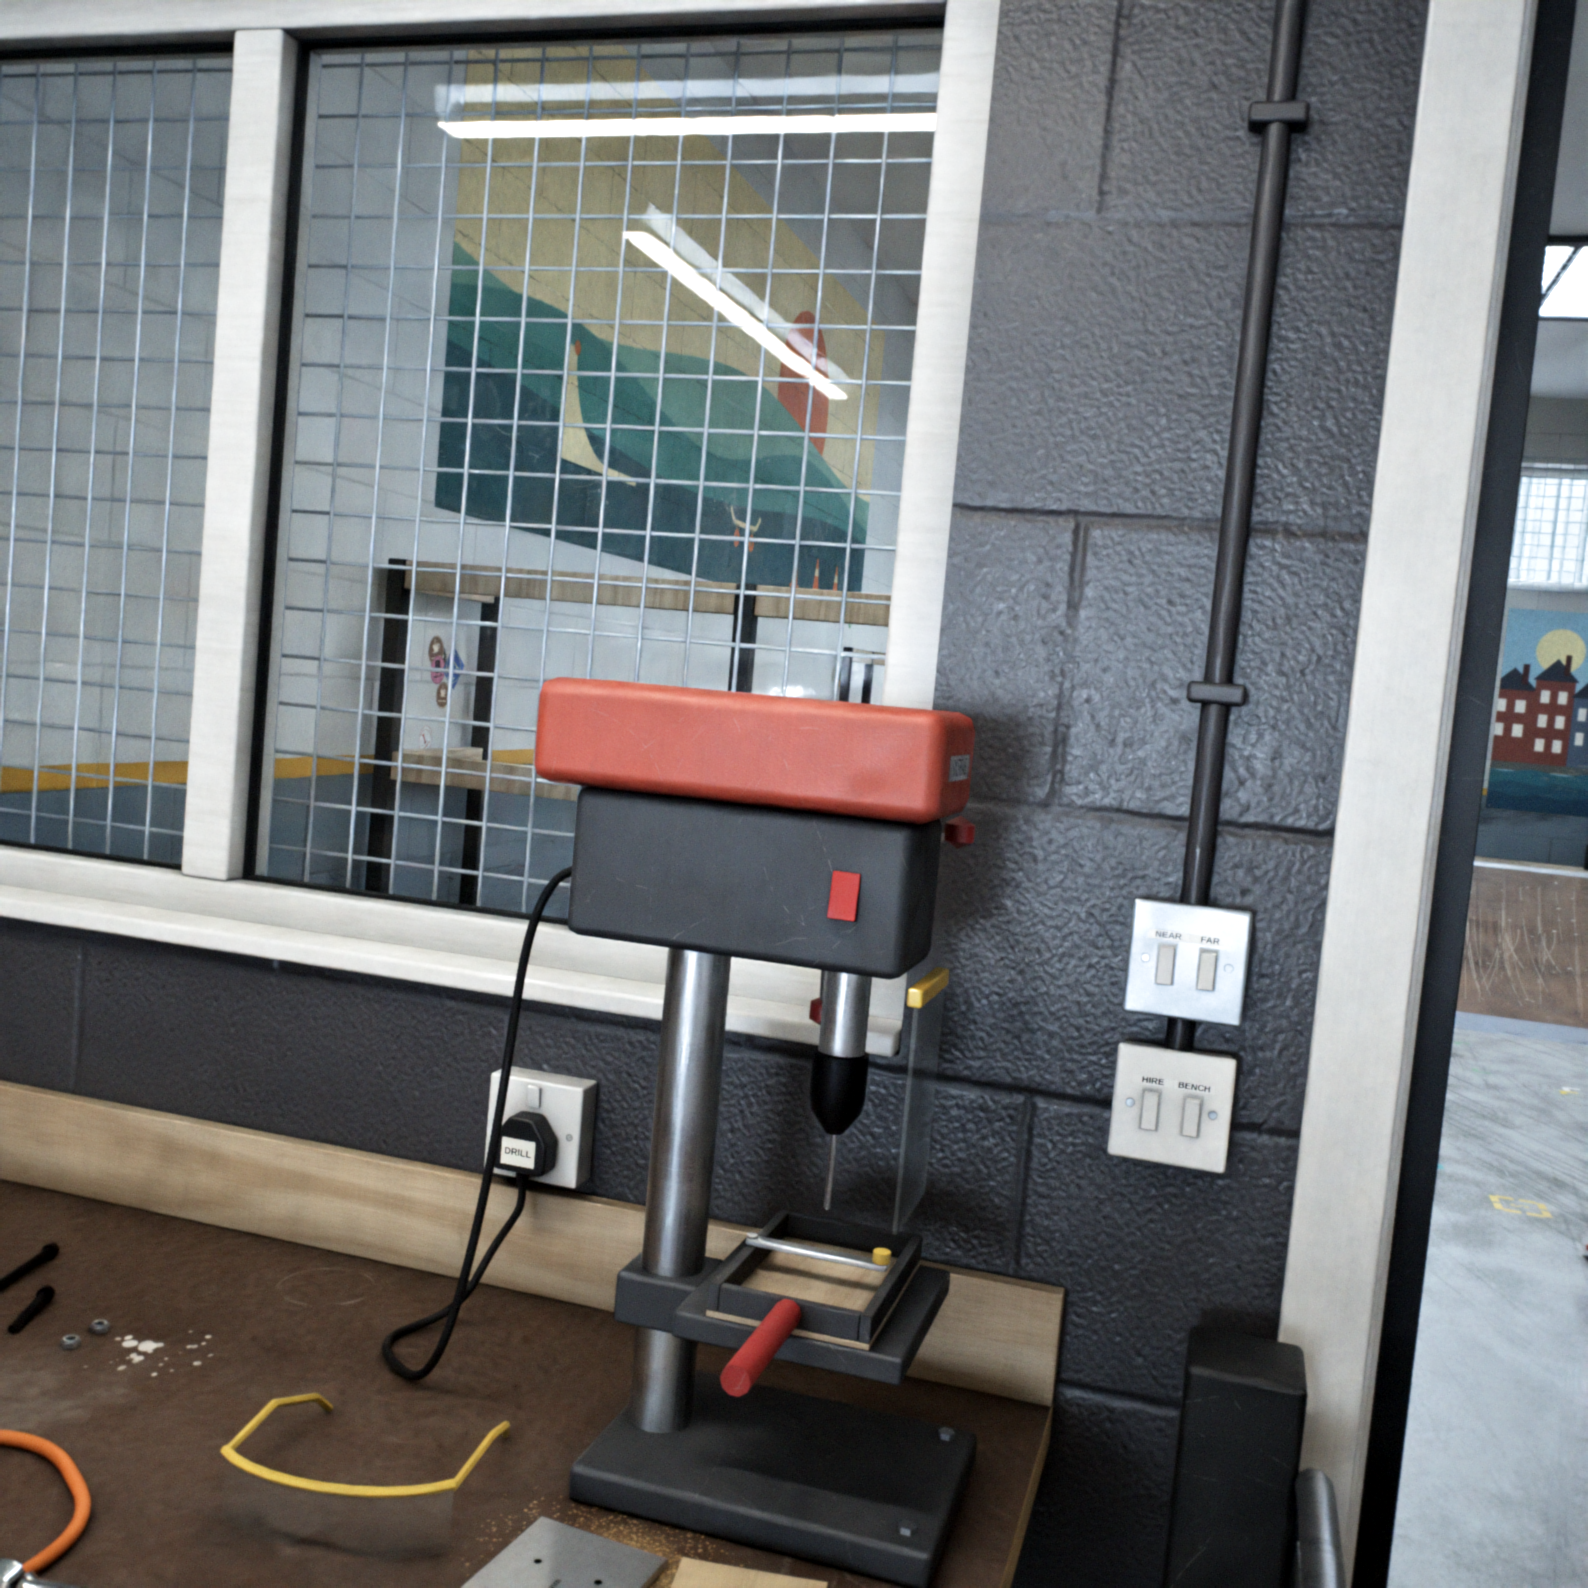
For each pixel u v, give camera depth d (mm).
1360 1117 1116
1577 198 5973
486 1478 1008
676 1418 1041
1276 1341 1099
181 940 1397
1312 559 1125
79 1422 1032
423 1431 1061
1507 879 8972
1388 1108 1110
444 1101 1346
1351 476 1115
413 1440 1048
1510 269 1221
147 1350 1143
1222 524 1127
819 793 948
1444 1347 3656
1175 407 1148
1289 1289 1134
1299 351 1122
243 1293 1257
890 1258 1010
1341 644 1121
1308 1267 1130
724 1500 961
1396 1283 1274
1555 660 9413
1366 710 1104
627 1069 1296
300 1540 920
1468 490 1081
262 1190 1378
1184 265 1143
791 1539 945
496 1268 1313
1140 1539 1187
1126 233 1154
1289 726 1134
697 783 971
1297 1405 1025
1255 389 1113
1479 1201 4852
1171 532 1153
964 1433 1076
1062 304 1169
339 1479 991
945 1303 1202
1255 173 1126
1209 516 1144
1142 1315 1180
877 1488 991
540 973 1329
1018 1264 1206
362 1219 1349
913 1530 940
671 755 975
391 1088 1361
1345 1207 1121
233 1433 1036
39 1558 865
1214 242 1136
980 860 1203
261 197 1417
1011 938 1198
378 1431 1056
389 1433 1054
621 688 986
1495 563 1233
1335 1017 1118
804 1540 942
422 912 1397
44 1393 1066
